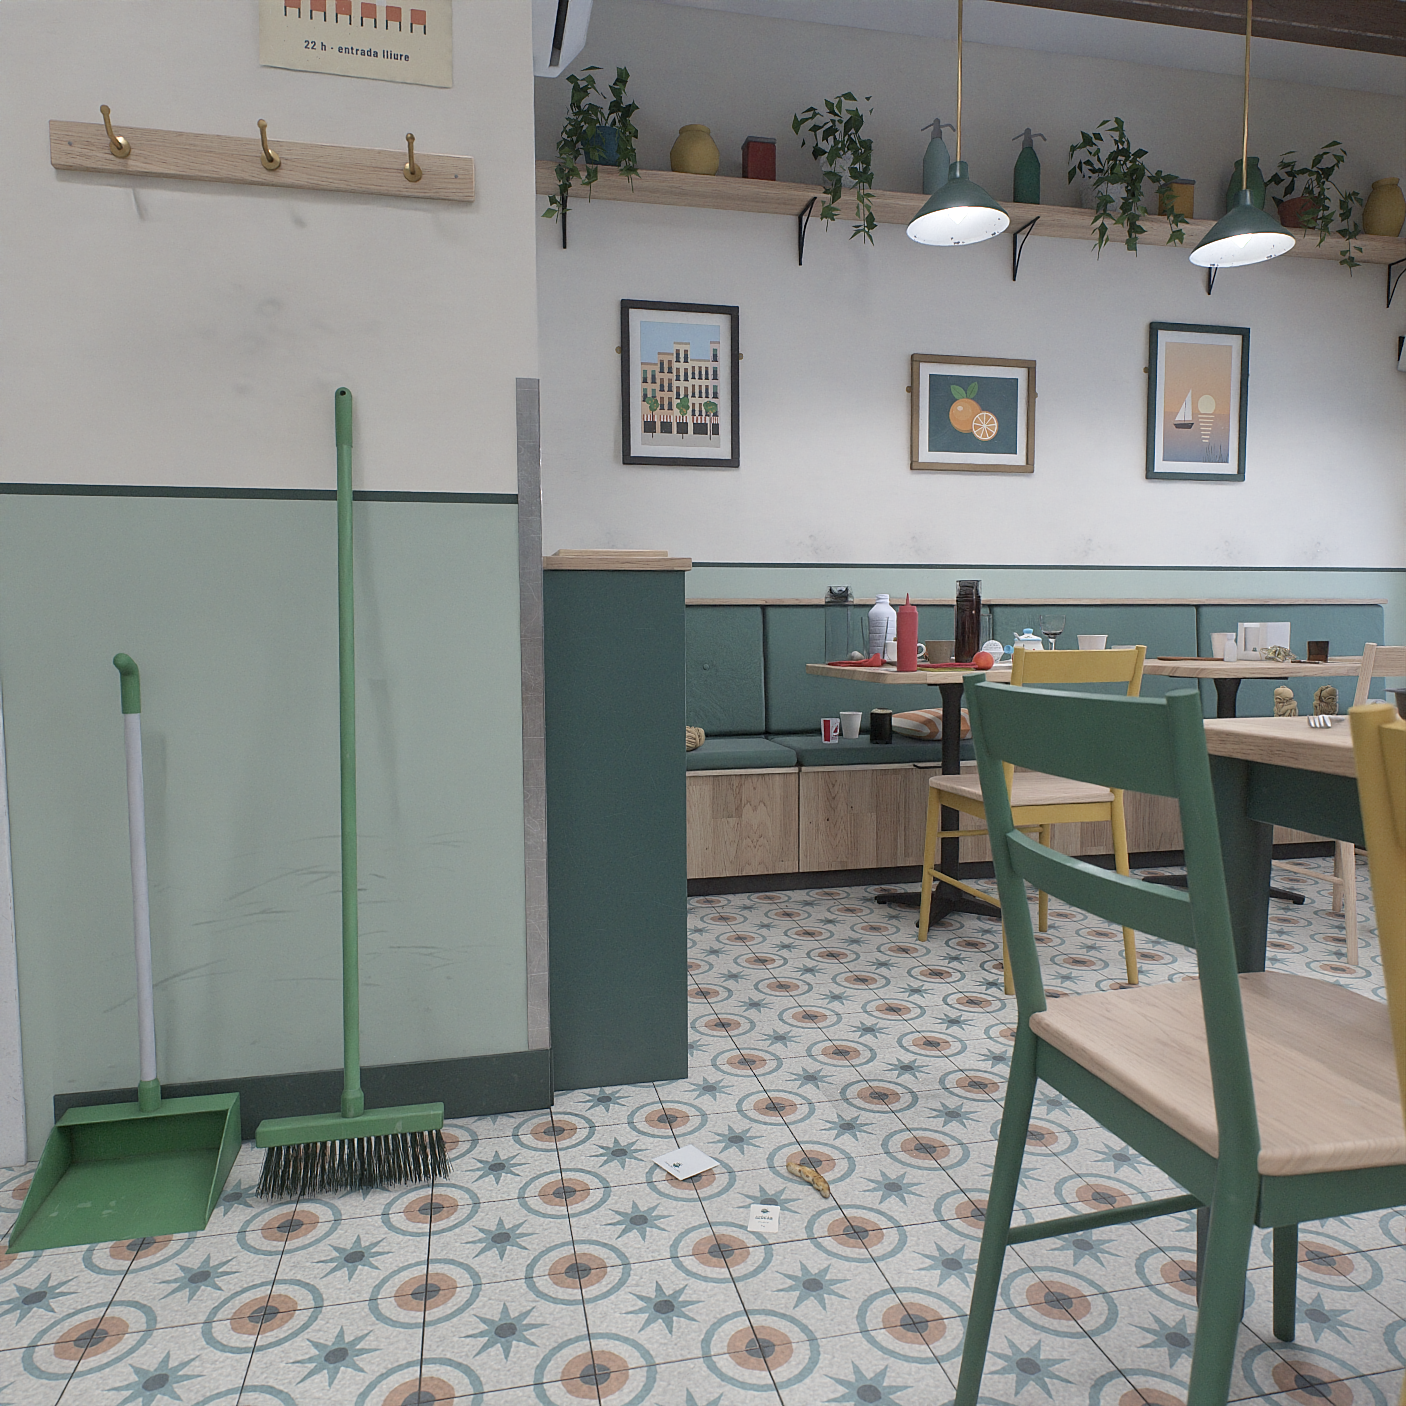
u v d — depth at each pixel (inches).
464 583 70.09
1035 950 43.11
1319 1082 36.43
